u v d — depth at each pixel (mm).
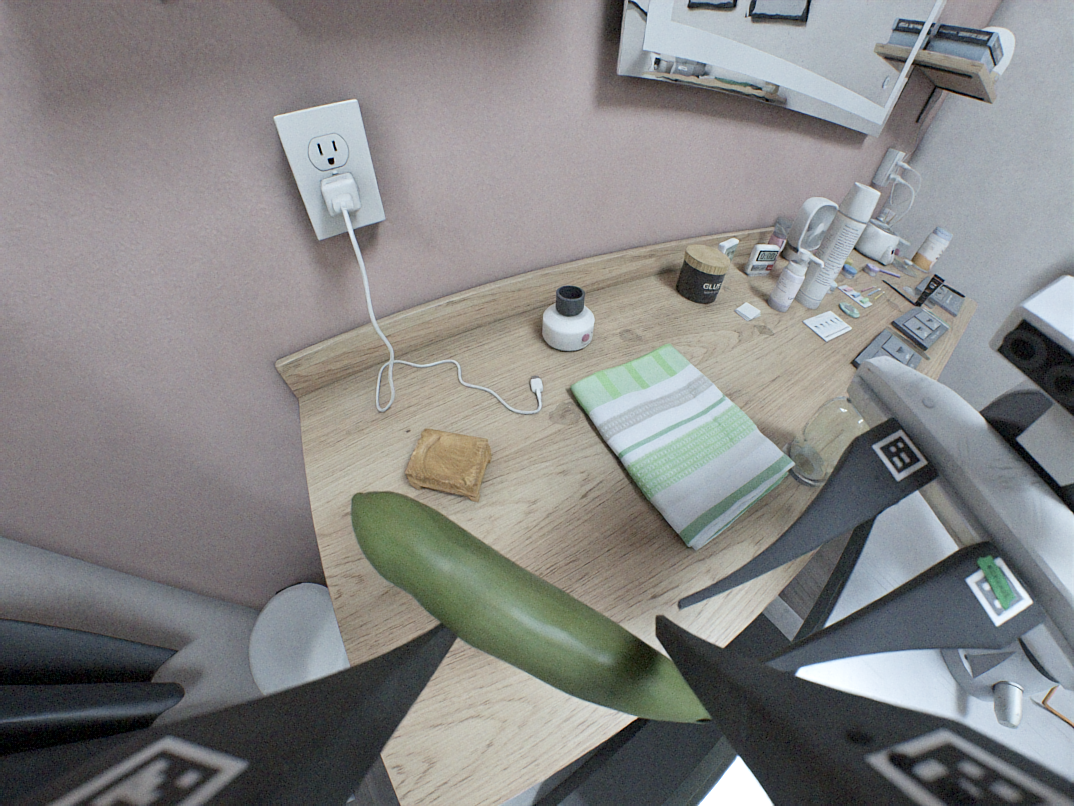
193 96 164
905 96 575
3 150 112
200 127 179
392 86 237
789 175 602
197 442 360
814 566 1032
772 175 578
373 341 414
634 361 438
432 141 294
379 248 348
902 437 114
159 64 139
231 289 280
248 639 632
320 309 357
